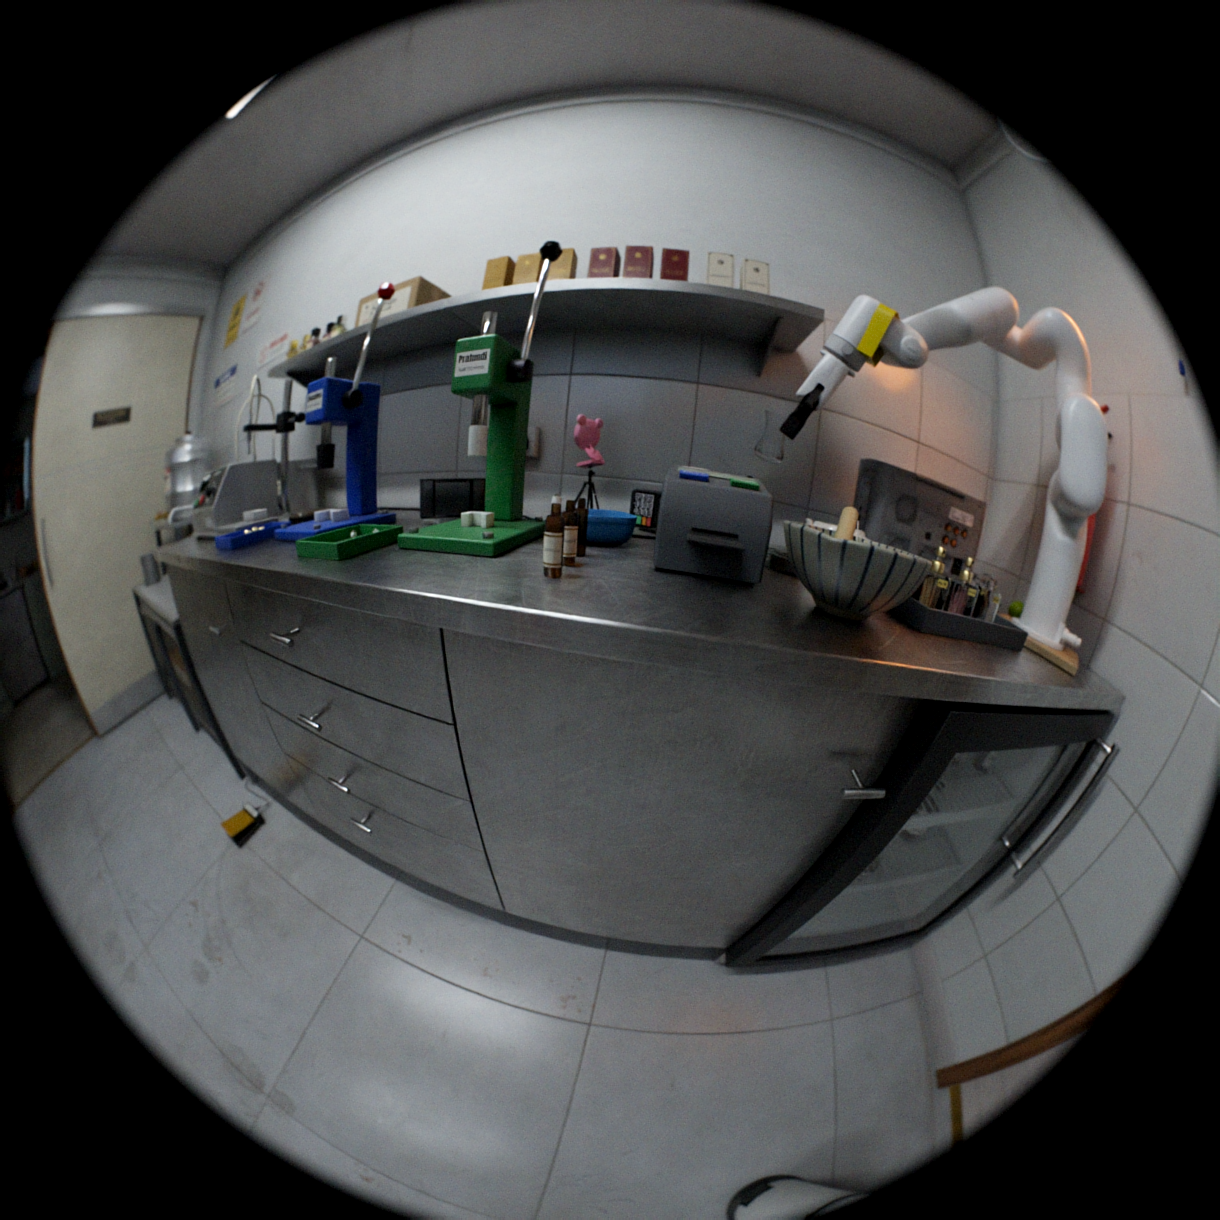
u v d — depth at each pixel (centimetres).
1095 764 18.7
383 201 49.0
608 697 32.3
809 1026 36.6
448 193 49.6
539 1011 45.5
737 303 45.7
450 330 63.7
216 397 84.7
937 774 25.3
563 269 49.3
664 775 34.8
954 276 35.8
